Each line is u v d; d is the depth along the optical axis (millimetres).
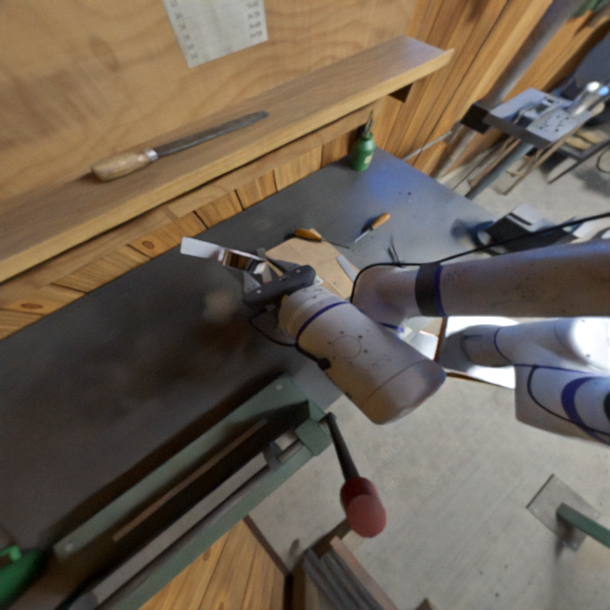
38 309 563
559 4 530
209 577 778
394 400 156
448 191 678
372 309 314
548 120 677
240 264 338
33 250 278
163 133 365
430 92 812
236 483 338
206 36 303
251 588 858
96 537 353
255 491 374
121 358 502
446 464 1161
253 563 946
